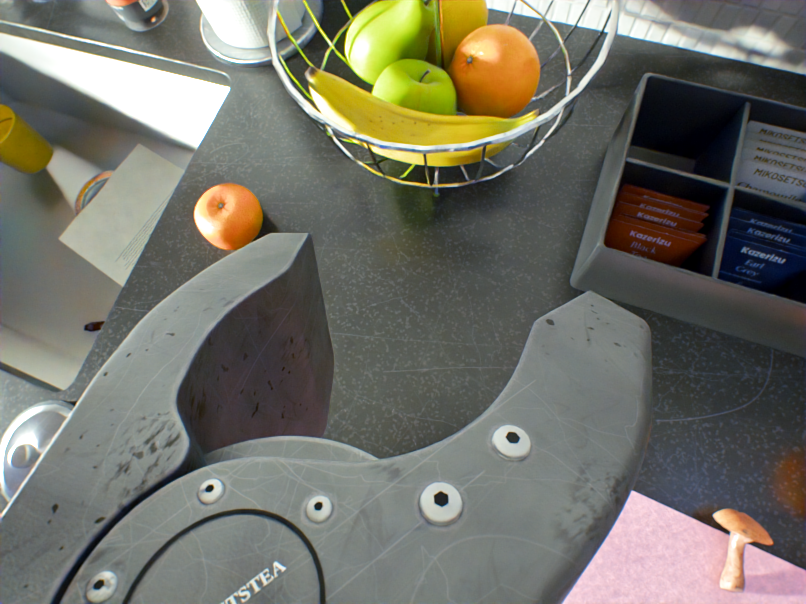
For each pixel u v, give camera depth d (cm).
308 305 13.7
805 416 37.9
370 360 42.9
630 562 36.1
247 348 10.9
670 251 36.6
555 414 7.8
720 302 35.0
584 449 7.3
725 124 39.6
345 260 46.0
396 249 45.8
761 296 32.0
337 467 7.0
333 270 45.9
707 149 42.4
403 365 42.5
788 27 43.3
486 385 41.3
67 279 75.0
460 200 46.6
